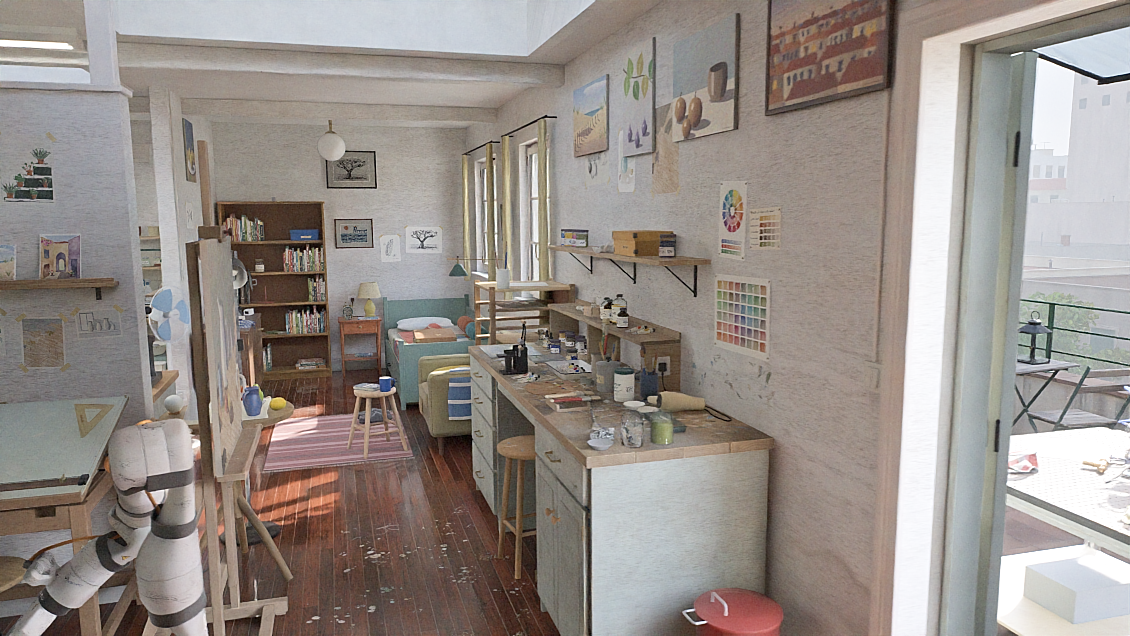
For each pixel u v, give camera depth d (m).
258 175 8.093
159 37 4.119
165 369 6.350
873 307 2.246
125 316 3.328
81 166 3.209
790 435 2.691
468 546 3.993
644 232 3.418
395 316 8.631
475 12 4.547
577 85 4.772
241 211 8.061
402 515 4.413
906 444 2.140
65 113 3.169
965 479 2.184
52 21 3.824
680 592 2.732
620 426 2.905
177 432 1.168
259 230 7.906
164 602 1.206
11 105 3.111
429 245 8.698
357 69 4.643
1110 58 2.854
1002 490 2.244
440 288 8.797
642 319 3.938
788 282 2.659
